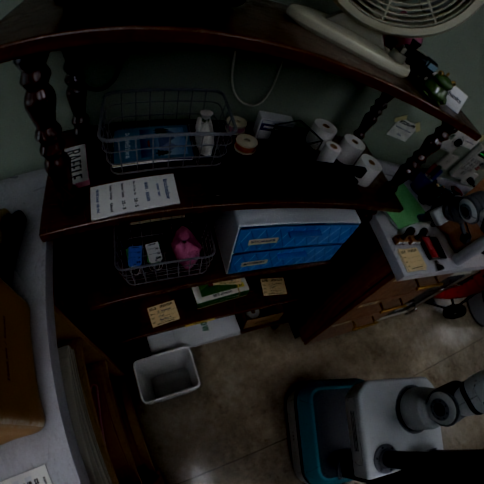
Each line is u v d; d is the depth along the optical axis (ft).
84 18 0.280
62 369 1.546
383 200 2.114
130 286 1.809
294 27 0.753
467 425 6.785
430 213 2.213
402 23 0.838
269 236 1.941
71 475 0.915
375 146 2.535
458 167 3.242
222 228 2.044
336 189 1.813
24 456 0.800
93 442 1.566
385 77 0.940
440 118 1.229
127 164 1.120
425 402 2.572
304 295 3.660
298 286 3.654
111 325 3.051
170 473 3.444
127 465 2.209
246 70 1.294
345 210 2.233
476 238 2.901
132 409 3.182
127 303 2.522
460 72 1.697
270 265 2.402
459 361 7.310
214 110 1.508
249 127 1.659
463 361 7.407
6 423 0.599
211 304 2.969
